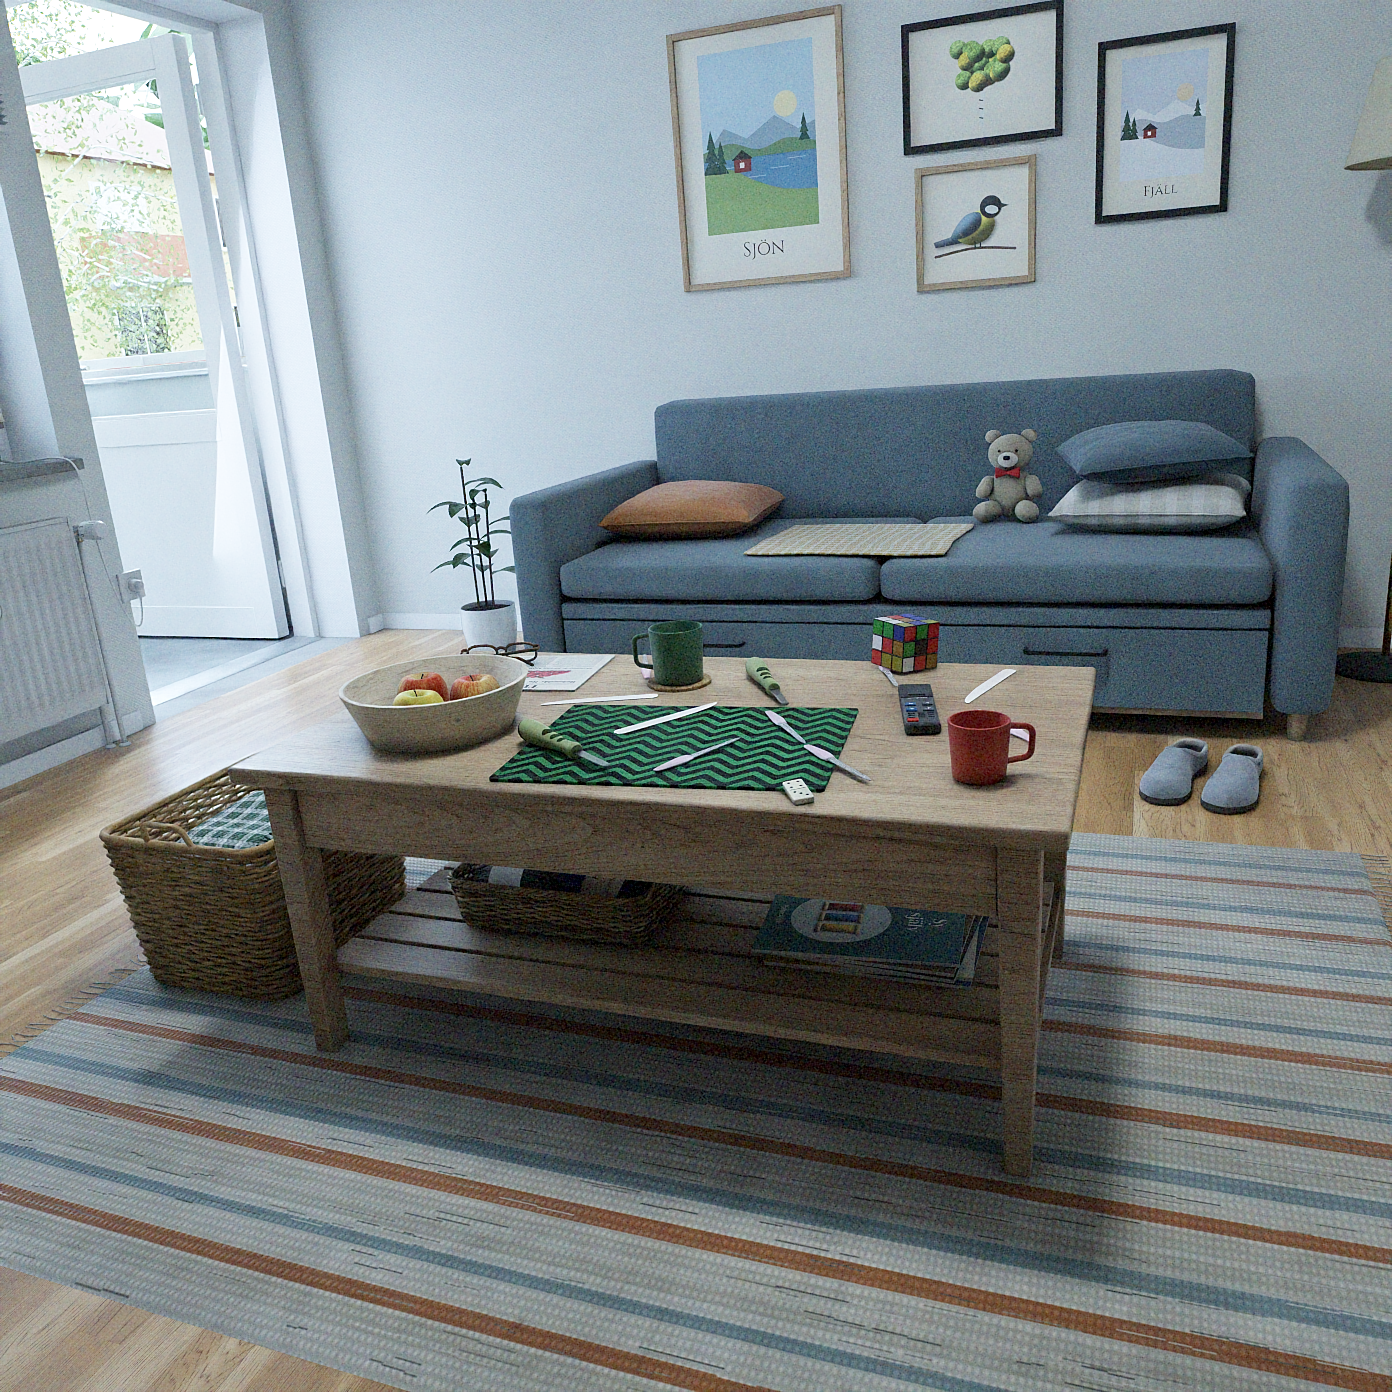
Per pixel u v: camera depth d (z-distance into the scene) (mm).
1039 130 3218
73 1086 1689
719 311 3706
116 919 2227
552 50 3646
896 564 2832
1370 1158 1351
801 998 1541
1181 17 3037
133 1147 1544
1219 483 2840
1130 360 3326
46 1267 1341
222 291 4094
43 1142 1567
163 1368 1198
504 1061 1674
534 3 3622
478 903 1757
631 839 1435
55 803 2882
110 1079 1700
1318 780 2437
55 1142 1565
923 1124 1473
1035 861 1245
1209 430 2830
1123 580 2641
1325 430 3203
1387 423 3145
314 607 4441
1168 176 3152
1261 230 3116
